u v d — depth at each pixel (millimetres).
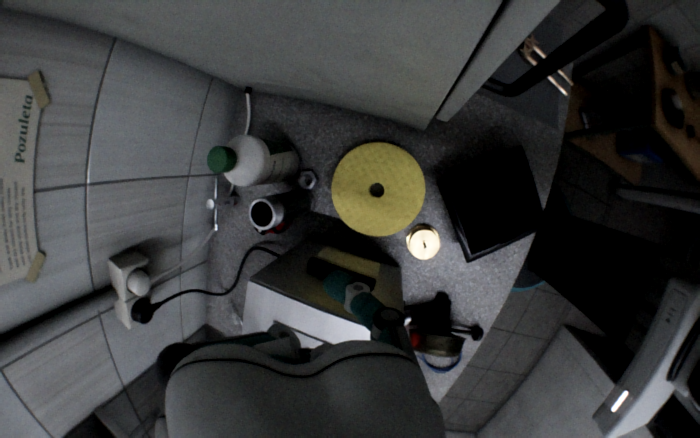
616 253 464
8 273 88
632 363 202
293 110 426
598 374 731
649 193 719
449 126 383
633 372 190
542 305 1244
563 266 733
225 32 159
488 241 349
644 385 151
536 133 352
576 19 469
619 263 443
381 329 128
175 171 352
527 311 1269
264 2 110
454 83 183
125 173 254
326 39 153
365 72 205
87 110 165
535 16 62
